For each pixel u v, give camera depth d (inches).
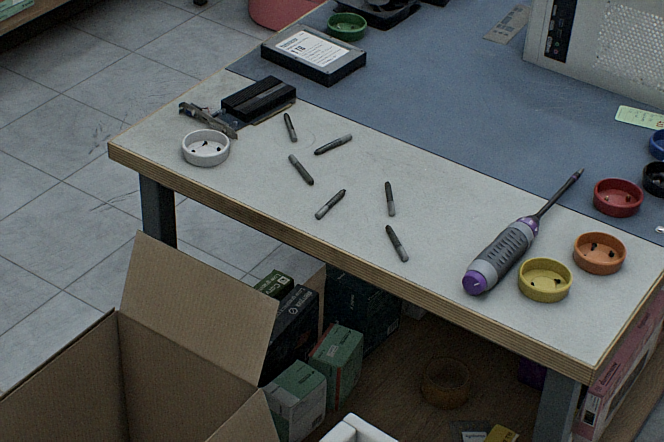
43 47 136.85
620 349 81.67
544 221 63.82
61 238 109.03
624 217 64.21
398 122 70.96
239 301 66.80
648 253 61.97
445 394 83.81
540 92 74.43
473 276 57.79
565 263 61.03
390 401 85.25
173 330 69.70
